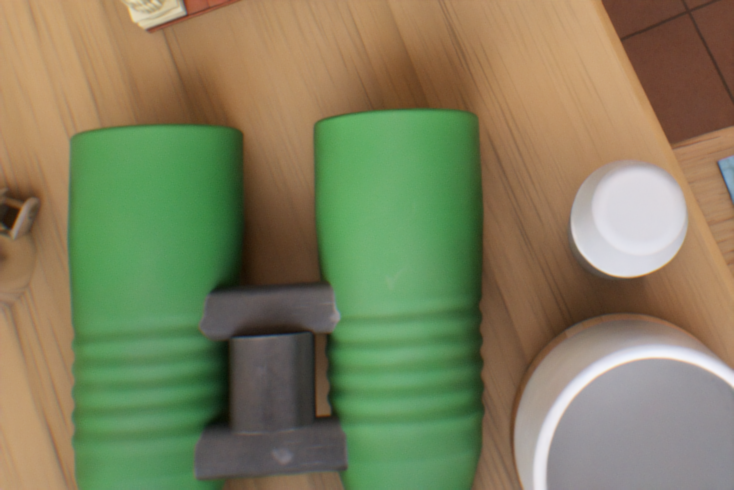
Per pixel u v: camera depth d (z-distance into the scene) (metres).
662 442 0.366
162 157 0.361
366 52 0.424
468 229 0.368
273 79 0.422
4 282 0.393
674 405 0.369
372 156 0.360
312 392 0.355
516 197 0.411
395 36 0.426
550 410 0.289
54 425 0.391
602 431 0.367
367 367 0.351
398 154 0.360
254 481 0.386
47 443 0.389
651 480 0.363
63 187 0.412
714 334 0.398
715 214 0.700
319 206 0.371
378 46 0.425
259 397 0.346
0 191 0.403
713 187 0.704
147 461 0.344
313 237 0.407
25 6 0.429
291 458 0.351
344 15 0.428
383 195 0.357
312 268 0.404
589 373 0.290
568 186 0.412
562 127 0.417
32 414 0.392
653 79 1.185
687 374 0.371
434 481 0.347
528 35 0.426
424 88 0.421
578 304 0.401
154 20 0.415
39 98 0.420
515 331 0.399
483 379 0.395
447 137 0.368
